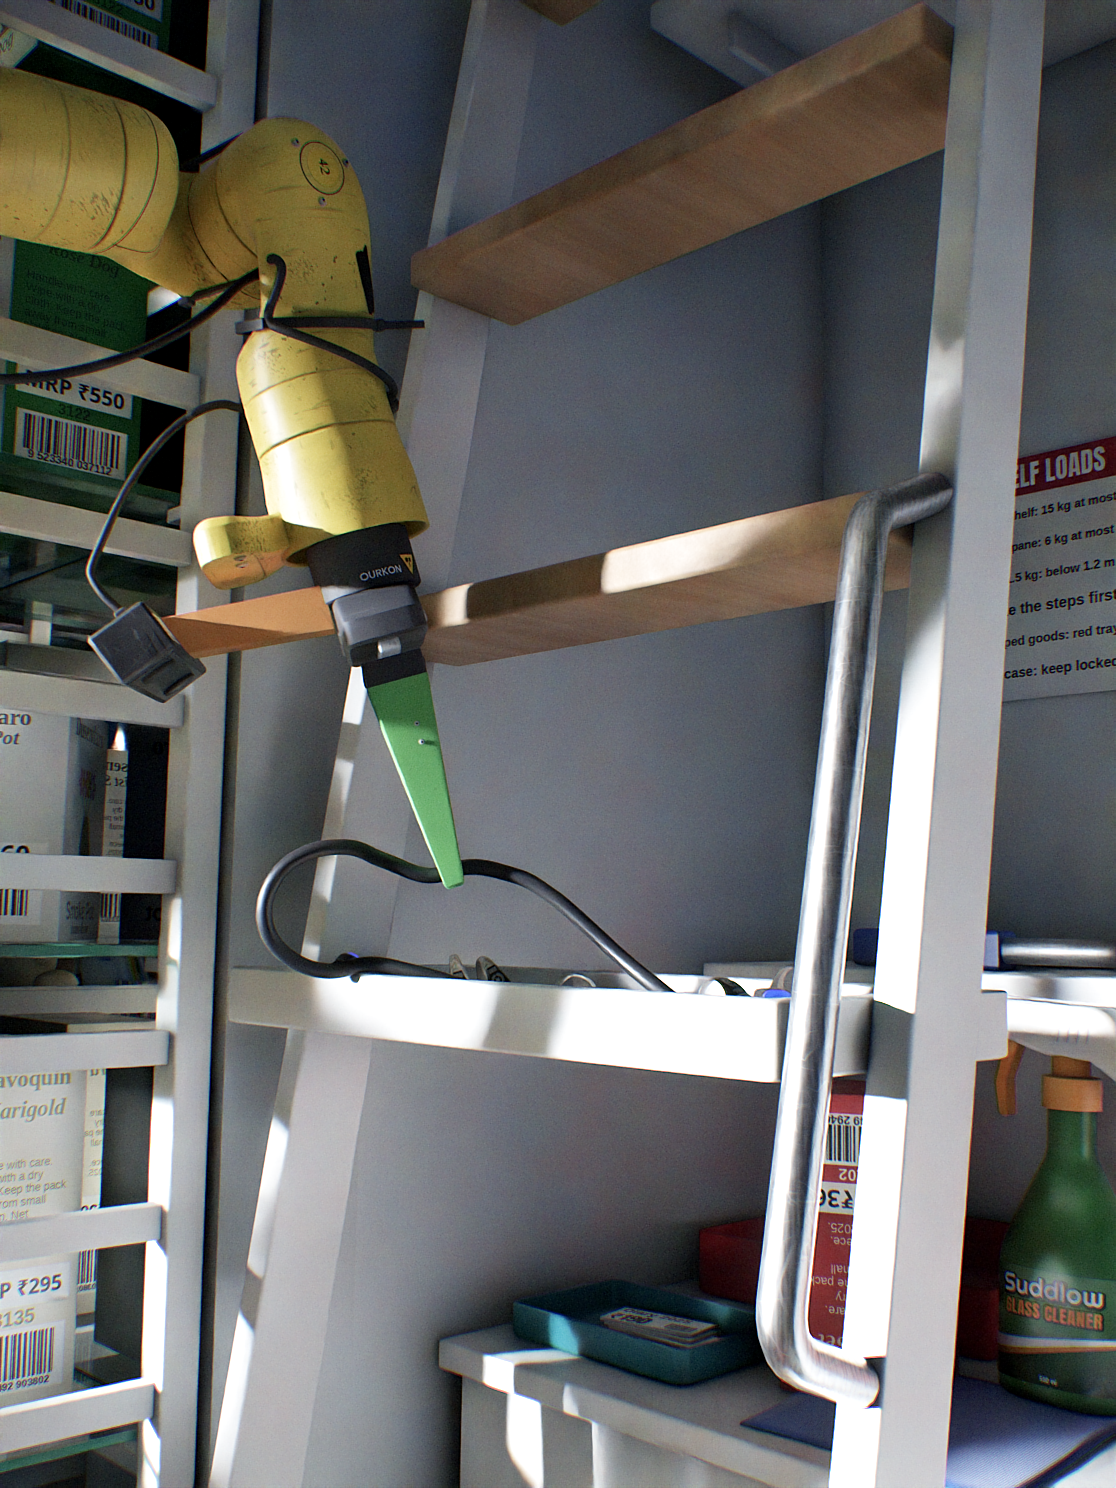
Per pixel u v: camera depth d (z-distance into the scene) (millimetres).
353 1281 920
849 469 1323
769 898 1241
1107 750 1122
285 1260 818
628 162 798
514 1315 944
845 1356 523
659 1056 575
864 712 556
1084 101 1187
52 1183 884
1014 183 671
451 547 943
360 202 713
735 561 664
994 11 671
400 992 695
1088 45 1180
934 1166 564
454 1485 963
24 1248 790
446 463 946
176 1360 840
